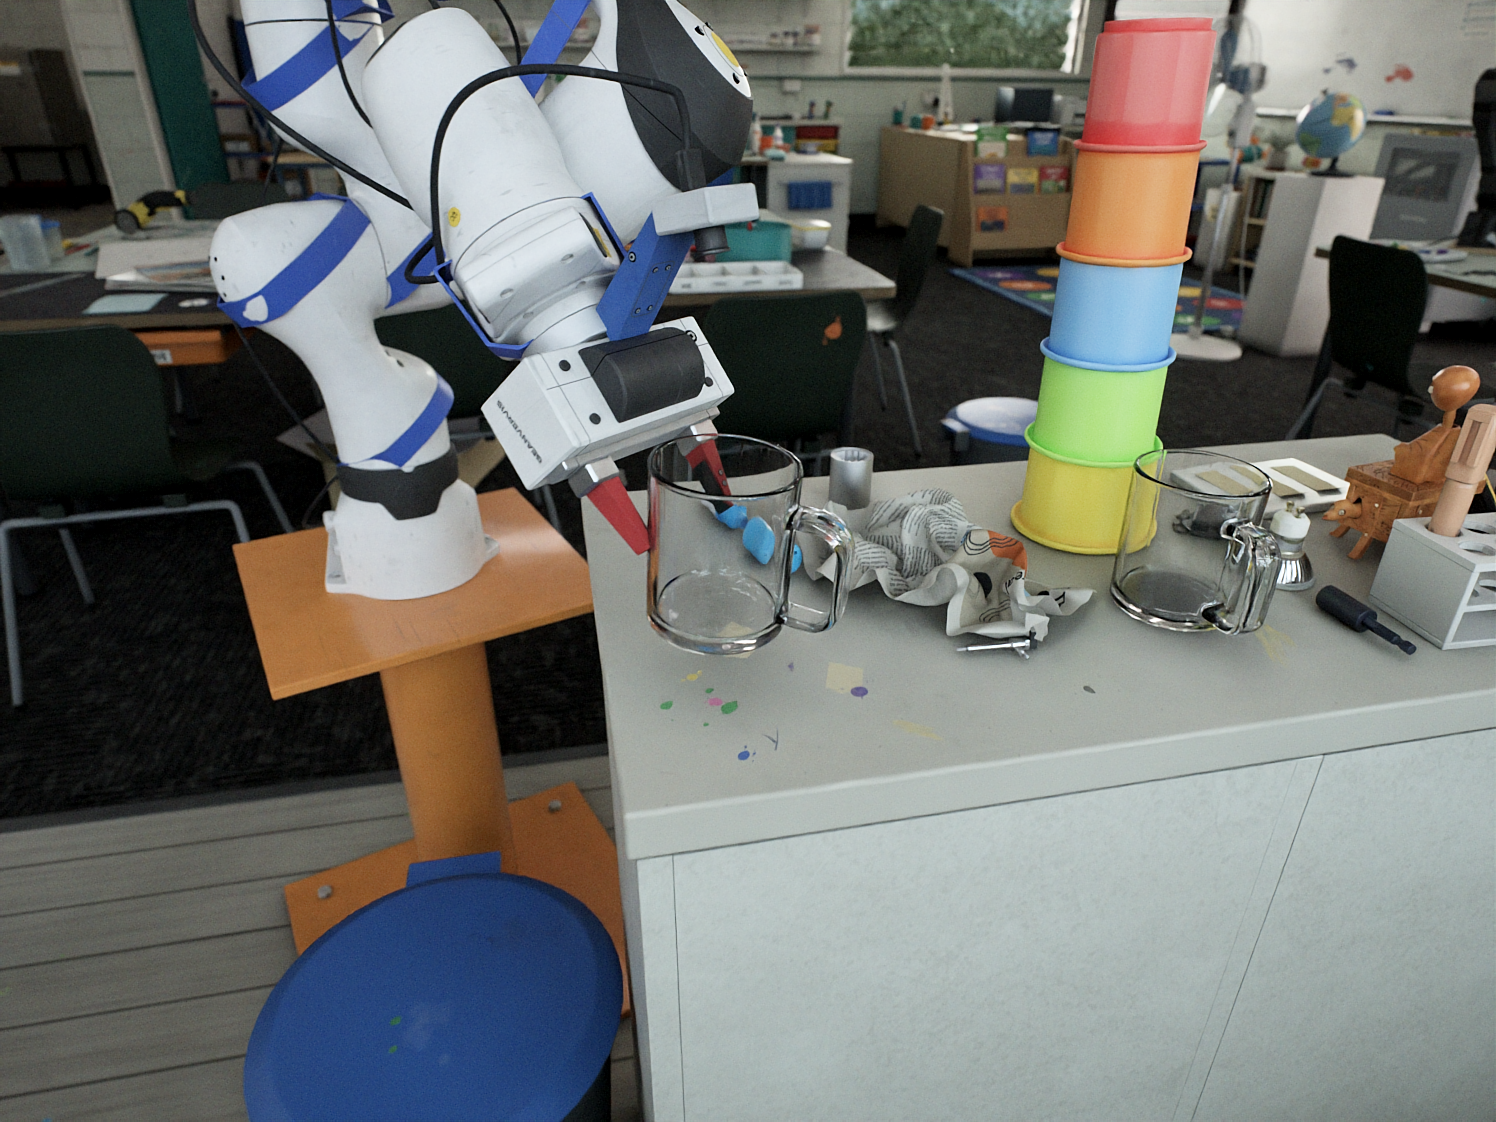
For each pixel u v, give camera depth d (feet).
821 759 1.580
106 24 19.331
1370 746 1.777
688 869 1.535
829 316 5.827
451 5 20.466
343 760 5.375
